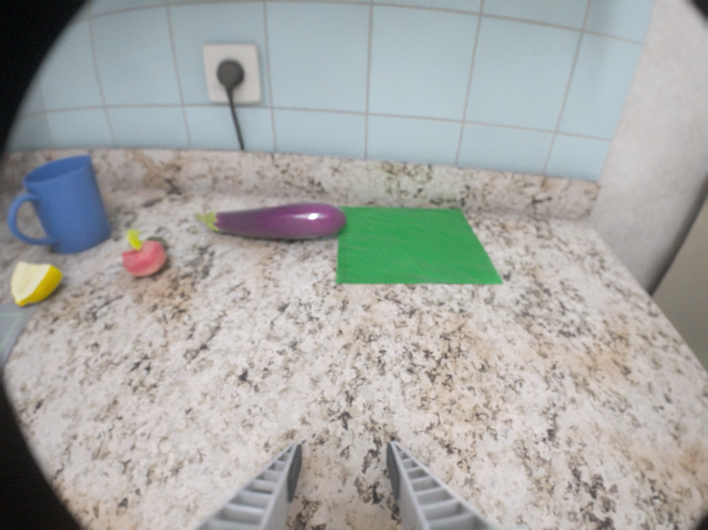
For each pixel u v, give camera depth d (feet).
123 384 0.903
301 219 1.459
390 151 1.857
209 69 1.604
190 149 1.842
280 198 1.924
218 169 1.873
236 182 1.916
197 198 1.862
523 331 1.203
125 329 1.066
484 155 1.851
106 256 1.376
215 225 1.538
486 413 0.933
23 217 1.596
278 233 1.482
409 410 0.926
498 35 1.518
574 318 1.276
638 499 0.741
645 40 1.477
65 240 1.321
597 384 1.029
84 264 1.319
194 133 1.822
